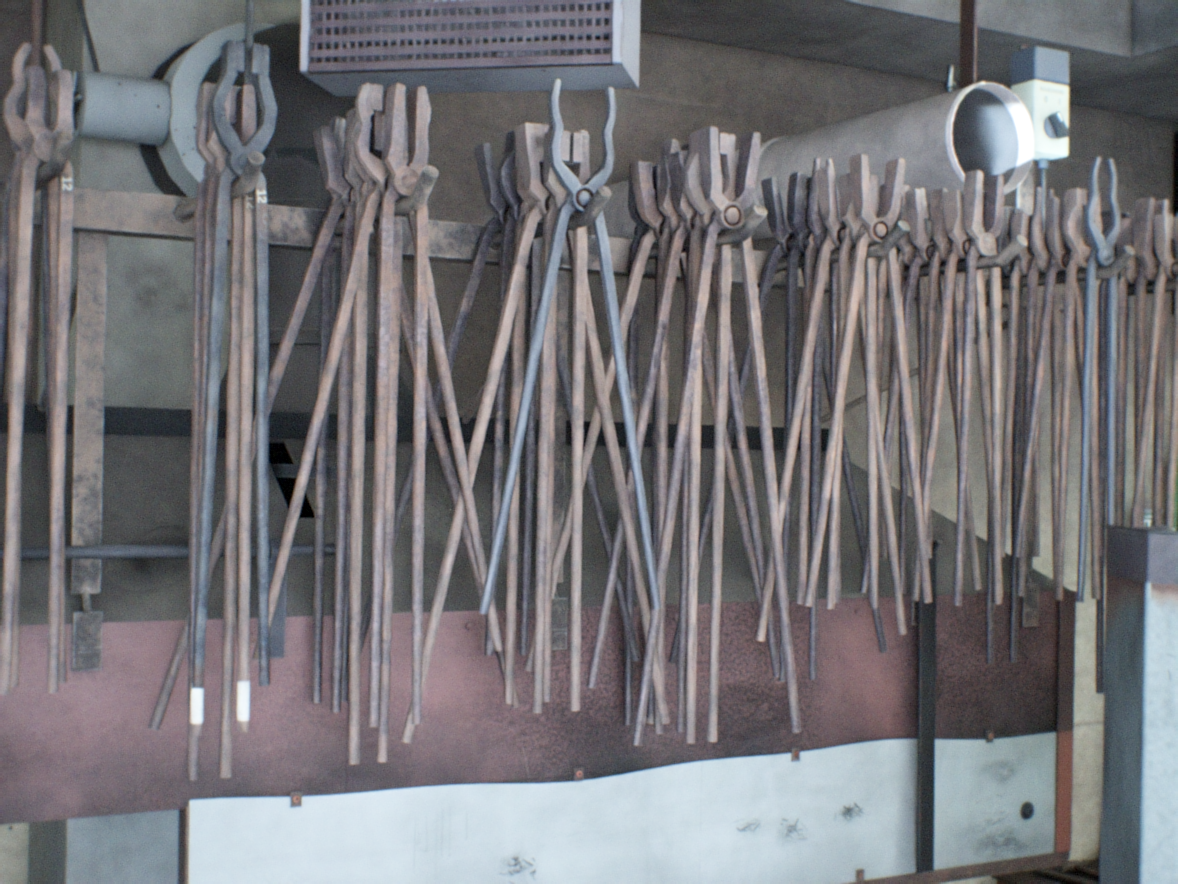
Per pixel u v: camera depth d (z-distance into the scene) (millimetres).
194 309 1600
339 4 2128
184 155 2691
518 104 3565
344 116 2408
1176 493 4363
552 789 1972
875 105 4051
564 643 1977
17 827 3050
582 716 1995
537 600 1745
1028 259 2223
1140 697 1411
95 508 1717
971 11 2403
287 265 2383
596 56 2018
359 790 1853
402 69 2067
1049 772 2374
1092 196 2099
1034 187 4314
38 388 3055
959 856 2290
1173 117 4513
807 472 2002
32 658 1677
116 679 1719
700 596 2091
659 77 3742
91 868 2784
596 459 2285
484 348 3525
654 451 1995
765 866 2126
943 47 3809
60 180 1491
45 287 1569
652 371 1873
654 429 1995
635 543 1838
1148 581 1402
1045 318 2154
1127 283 2304
